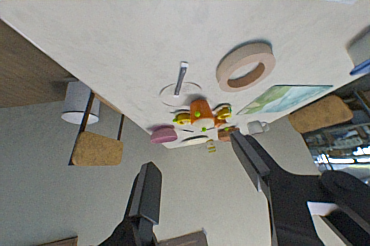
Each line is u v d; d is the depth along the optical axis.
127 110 0.347
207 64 0.235
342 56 0.286
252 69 0.273
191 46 0.193
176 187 1.074
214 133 0.869
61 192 1.035
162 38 0.174
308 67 0.304
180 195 1.054
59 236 0.935
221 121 0.494
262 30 0.189
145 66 0.214
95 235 0.944
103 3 0.128
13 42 0.751
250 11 0.161
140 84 0.255
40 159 1.118
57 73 1.006
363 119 2.602
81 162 0.559
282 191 0.051
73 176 1.079
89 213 0.990
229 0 0.145
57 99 1.298
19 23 0.132
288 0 0.156
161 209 1.015
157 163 1.138
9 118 1.242
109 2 0.128
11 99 1.185
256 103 0.457
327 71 0.338
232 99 0.400
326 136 2.413
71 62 0.183
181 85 0.283
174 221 0.990
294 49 0.238
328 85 0.429
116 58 0.190
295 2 0.160
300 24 0.191
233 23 0.171
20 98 1.193
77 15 0.134
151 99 0.316
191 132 0.723
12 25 0.133
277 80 0.337
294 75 0.328
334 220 0.052
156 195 0.086
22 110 1.275
